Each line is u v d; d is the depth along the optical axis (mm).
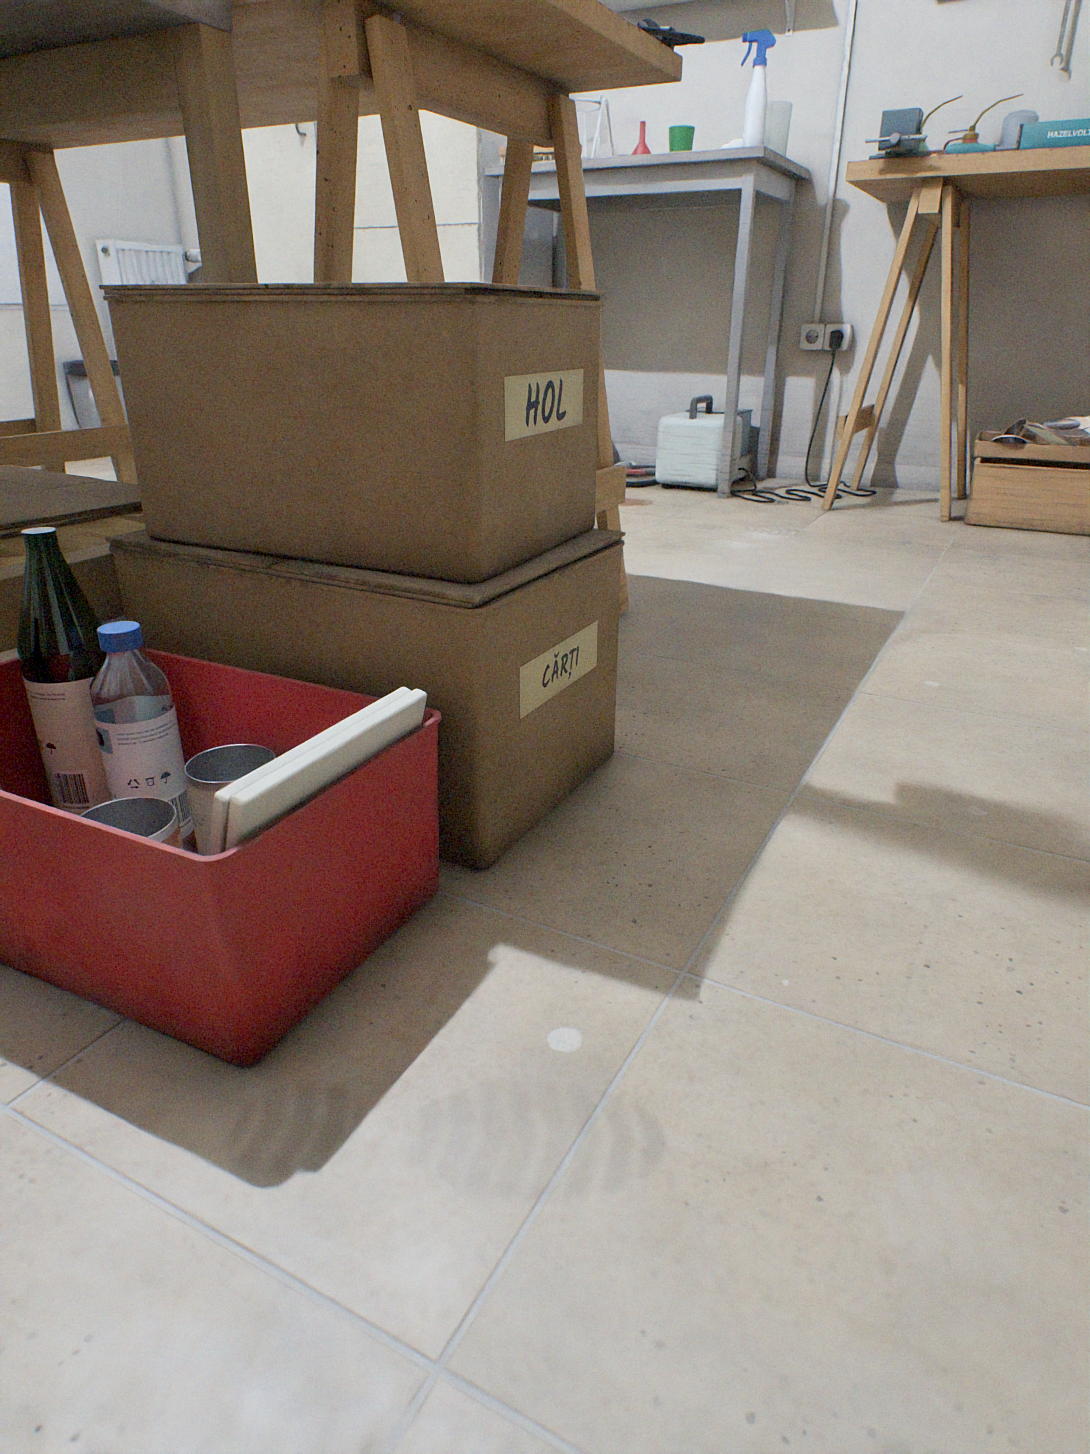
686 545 2053
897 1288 480
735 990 694
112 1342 452
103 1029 649
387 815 699
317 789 618
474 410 710
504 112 1218
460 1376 439
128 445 1993
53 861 617
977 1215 520
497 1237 505
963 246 2390
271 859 585
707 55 2605
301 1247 499
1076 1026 660
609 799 966
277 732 832
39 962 681
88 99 1051
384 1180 538
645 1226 512
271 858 585
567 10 1005
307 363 753
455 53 1108
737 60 2574
